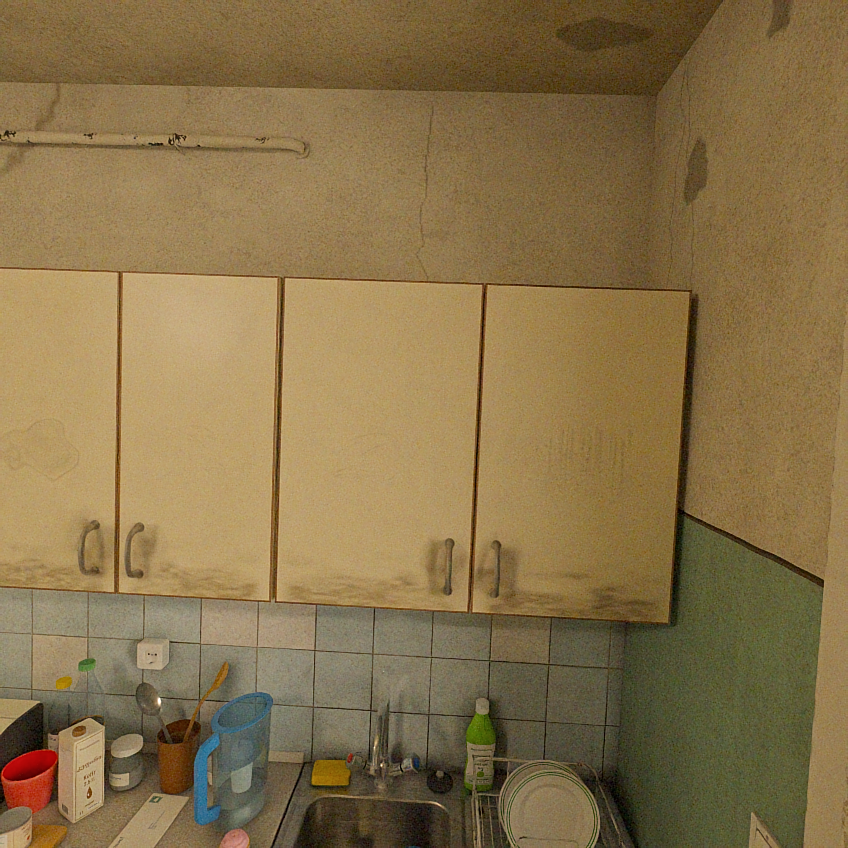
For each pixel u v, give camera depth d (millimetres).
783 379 761
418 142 1322
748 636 819
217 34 1137
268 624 1386
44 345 1065
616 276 1319
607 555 1043
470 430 1041
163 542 1075
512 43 1127
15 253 1374
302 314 1042
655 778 1135
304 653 1385
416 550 1056
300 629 1383
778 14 810
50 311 1061
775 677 750
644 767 1196
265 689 1395
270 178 1340
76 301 1058
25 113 1355
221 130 1339
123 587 1083
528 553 1048
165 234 1357
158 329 1054
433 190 1326
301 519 1062
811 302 708
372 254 1339
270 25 1102
